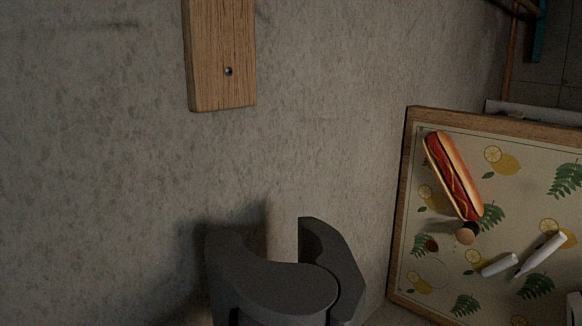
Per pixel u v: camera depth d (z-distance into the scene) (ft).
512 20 3.353
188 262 0.948
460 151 1.639
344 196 1.521
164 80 0.780
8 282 0.600
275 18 0.991
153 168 0.808
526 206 1.477
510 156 1.482
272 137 1.092
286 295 0.537
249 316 0.535
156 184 0.823
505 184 1.524
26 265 0.625
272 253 1.223
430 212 1.825
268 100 1.043
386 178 1.813
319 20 1.137
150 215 0.828
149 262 0.852
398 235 2.004
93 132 0.684
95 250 0.737
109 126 0.707
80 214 0.696
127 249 0.798
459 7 2.110
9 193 0.580
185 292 0.961
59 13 0.581
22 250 0.615
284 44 1.042
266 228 1.168
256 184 1.084
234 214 1.041
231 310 0.595
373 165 1.667
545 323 1.506
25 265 0.624
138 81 0.734
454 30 2.118
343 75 1.311
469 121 1.578
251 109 1.000
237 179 1.019
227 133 0.953
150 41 0.732
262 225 1.149
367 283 1.937
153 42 0.738
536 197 1.439
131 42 0.701
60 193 0.656
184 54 0.803
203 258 0.986
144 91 0.749
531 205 1.461
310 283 0.566
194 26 0.752
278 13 0.995
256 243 1.147
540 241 1.462
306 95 1.172
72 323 0.721
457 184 1.587
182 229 0.909
